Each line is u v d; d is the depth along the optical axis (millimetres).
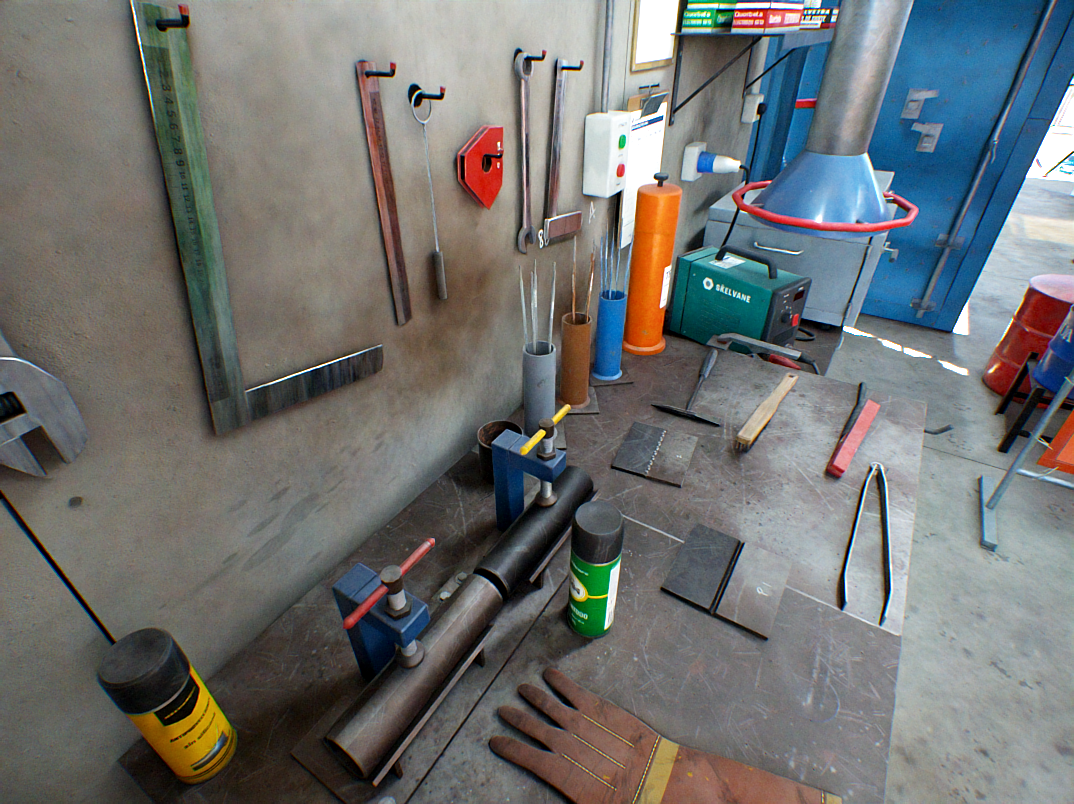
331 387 736
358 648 648
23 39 400
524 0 836
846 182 1134
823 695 685
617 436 1110
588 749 628
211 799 598
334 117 628
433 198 800
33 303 451
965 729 1460
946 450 2395
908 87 2837
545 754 620
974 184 2827
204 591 674
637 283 1295
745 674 707
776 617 774
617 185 1156
